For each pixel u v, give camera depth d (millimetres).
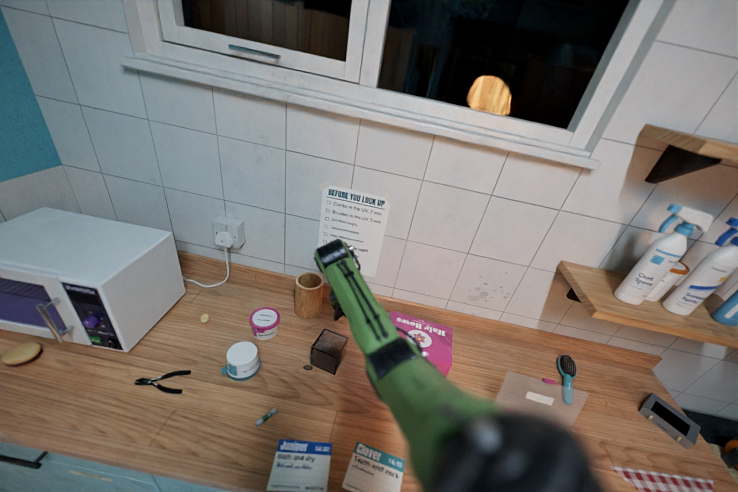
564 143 802
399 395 356
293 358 880
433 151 813
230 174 915
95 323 712
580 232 885
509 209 873
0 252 688
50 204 954
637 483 762
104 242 779
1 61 773
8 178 837
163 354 817
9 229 755
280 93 753
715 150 571
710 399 1186
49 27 761
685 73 665
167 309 914
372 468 682
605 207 839
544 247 924
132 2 739
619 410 937
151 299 836
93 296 679
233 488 617
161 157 912
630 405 961
